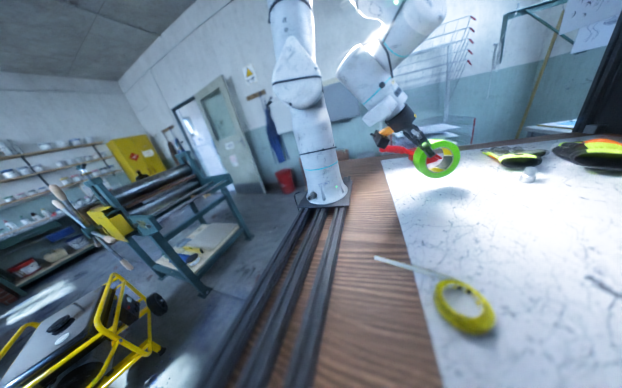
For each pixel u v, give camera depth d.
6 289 1.470
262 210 2.228
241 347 0.215
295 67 0.316
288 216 1.920
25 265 1.616
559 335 0.148
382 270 0.292
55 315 0.650
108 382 0.568
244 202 2.660
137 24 1.837
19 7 1.195
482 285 0.216
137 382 0.676
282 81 0.327
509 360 0.144
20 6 1.191
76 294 1.385
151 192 1.151
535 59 1.232
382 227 0.399
